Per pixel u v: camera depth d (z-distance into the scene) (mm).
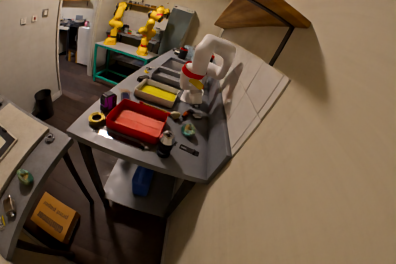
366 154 99
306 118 216
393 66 65
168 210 828
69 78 1845
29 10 402
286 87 292
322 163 161
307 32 244
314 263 98
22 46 550
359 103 121
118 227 871
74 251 543
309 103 216
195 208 594
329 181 140
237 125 477
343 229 91
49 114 1162
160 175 1184
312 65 222
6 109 305
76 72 2047
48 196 638
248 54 581
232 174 407
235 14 542
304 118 221
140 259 753
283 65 321
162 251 857
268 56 411
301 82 247
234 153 433
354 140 120
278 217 197
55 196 743
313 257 105
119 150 468
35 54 780
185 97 891
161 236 966
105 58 2390
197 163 576
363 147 105
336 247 86
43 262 205
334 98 165
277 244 169
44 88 1126
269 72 372
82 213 795
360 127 115
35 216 466
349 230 83
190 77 673
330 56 178
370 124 101
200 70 645
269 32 442
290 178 210
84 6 1887
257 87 420
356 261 52
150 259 783
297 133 228
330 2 164
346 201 105
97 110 552
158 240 930
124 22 2296
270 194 239
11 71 524
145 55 1852
